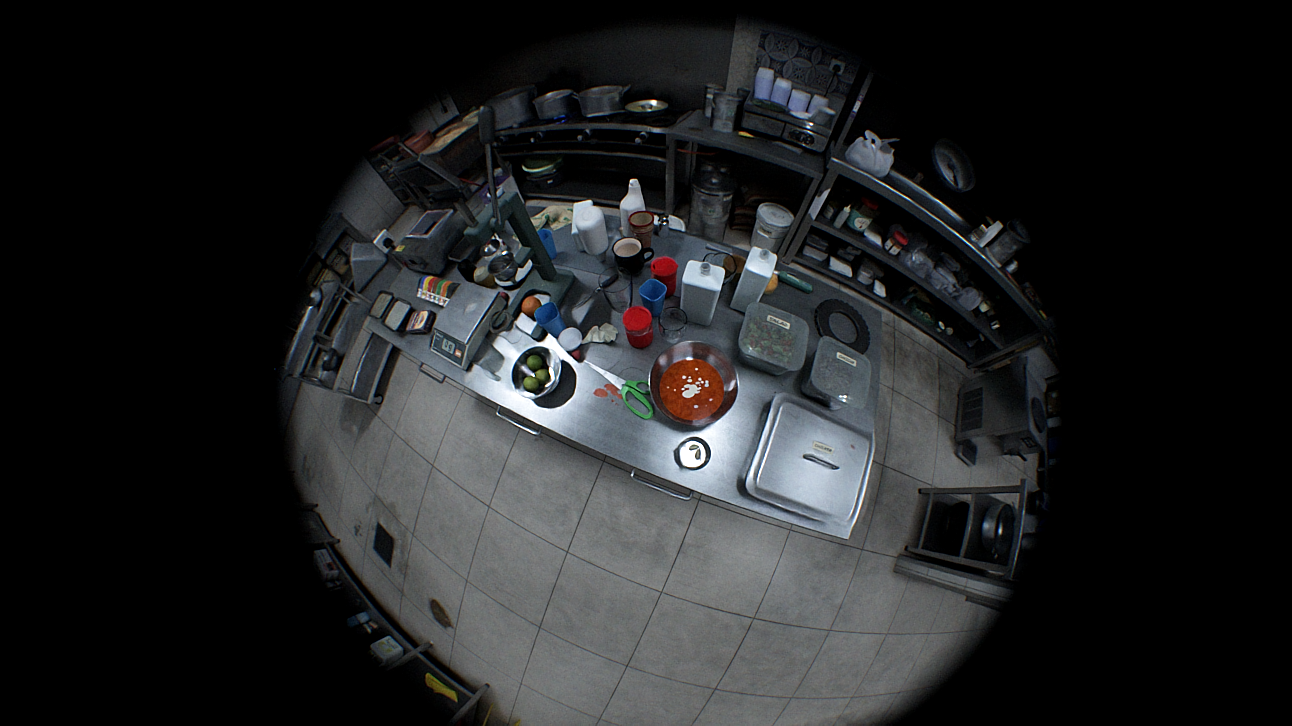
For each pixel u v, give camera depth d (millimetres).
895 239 1328
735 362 704
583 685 1103
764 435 588
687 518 1414
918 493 1424
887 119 823
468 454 1480
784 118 978
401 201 2146
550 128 1291
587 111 1227
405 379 1614
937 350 1731
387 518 1321
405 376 1620
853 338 734
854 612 1226
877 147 811
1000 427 1069
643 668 1158
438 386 1599
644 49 908
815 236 1813
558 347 712
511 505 1409
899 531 1360
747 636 1219
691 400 645
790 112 959
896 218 1350
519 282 776
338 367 1113
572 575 1315
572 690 1085
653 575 1328
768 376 695
